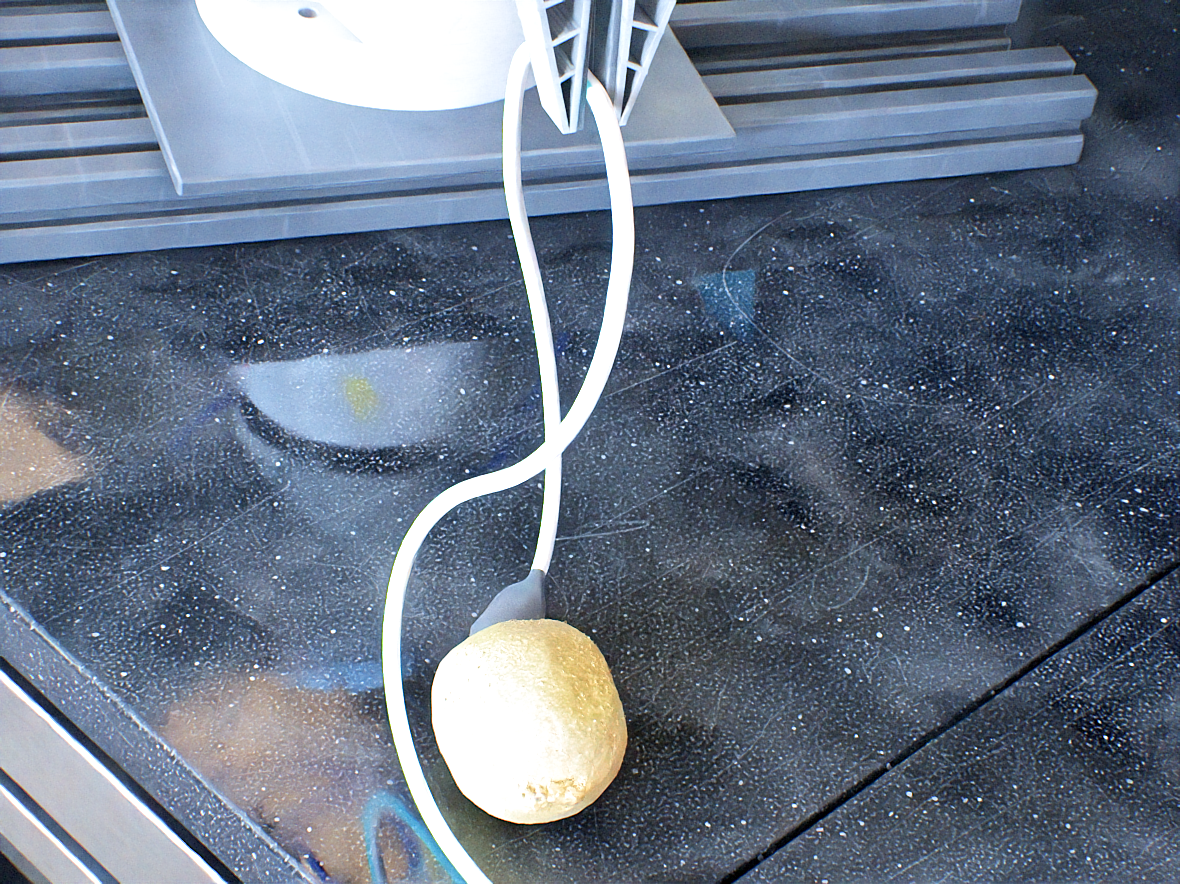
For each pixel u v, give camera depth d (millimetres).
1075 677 775
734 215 924
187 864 765
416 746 723
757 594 784
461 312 866
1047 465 844
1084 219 947
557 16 590
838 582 792
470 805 710
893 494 825
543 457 628
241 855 705
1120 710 767
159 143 858
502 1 873
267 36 877
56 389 814
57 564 758
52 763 802
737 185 927
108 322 840
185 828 769
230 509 784
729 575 789
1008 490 833
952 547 810
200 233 869
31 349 826
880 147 943
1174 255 937
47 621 741
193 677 732
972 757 746
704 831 713
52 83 890
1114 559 815
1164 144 989
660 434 833
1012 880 714
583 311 874
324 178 853
